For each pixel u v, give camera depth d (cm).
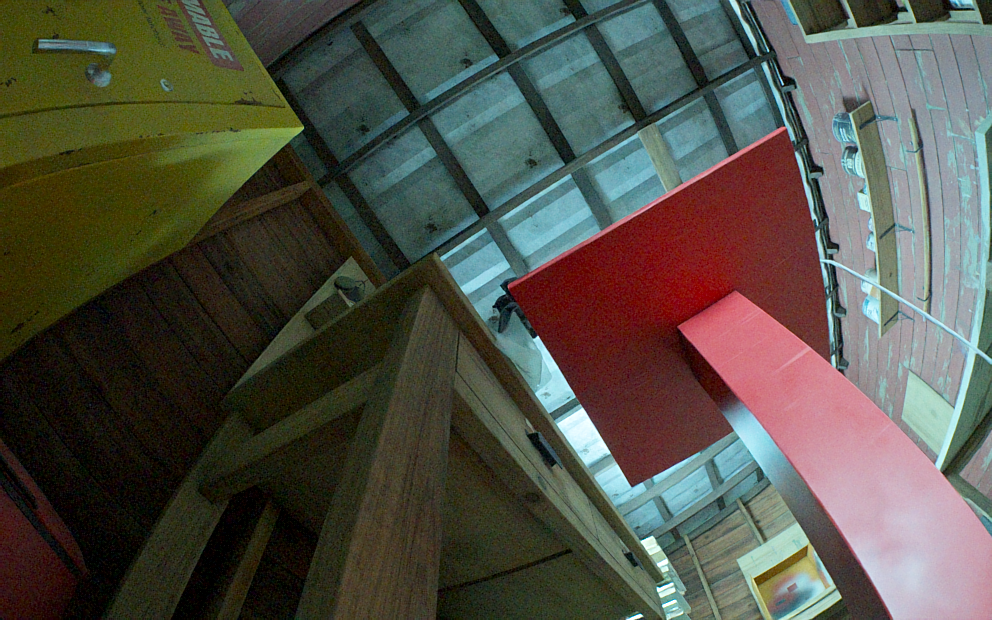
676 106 182.1
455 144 190.4
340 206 192.0
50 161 19.1
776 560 231.7
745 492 314.4
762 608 198.3
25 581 11.1
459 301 64.2
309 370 69.1
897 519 15.0
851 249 203.2
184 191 54.0
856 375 249.4
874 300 181.5
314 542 84.2
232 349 95.6
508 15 170.2
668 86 188.5
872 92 119.0
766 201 43.4
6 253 20.0
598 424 56.1
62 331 49.3
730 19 175.0
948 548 9.7
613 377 53.0
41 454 35.3
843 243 209.8
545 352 231.4
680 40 177.9
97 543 37.3
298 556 77.2
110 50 23.3
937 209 108.1
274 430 55.5
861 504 18.3
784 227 44.7
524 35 173.8
